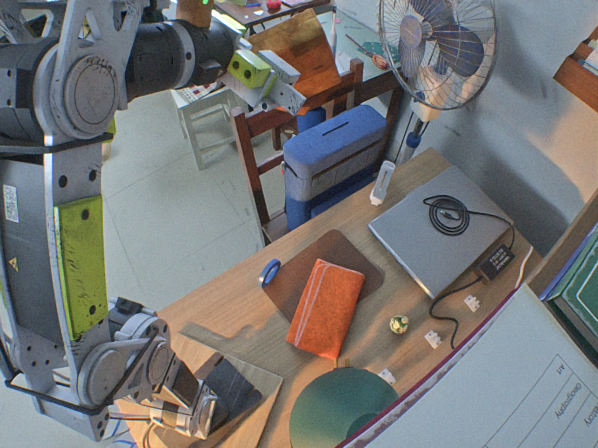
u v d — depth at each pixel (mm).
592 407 133
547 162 922
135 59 186
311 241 756
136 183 1769
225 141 1746
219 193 1728
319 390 316
